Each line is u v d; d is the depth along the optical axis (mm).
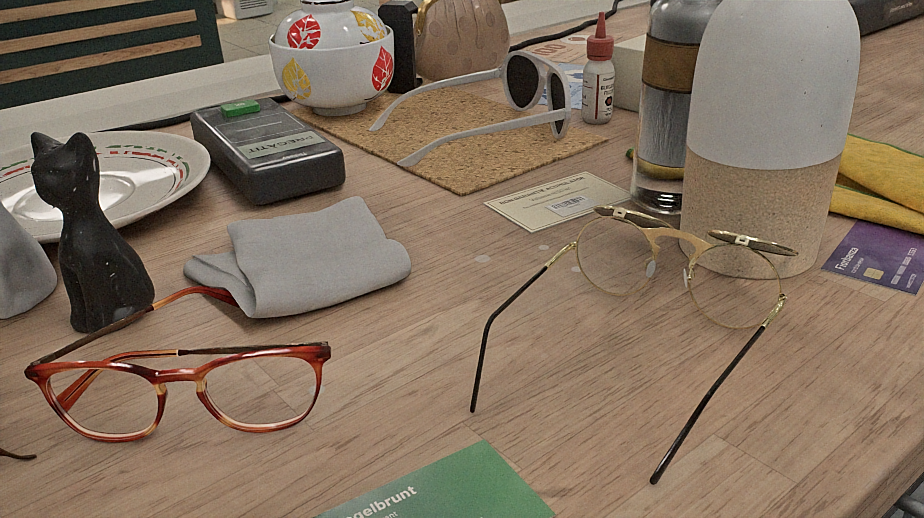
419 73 835
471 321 449
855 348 414
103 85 3587
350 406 386
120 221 524
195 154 633
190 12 3713
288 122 657
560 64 912
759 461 344
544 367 409
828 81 418
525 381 399
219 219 578
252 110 683
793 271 477
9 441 372
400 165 647
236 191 622
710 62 442
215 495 337
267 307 438
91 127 771
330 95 727
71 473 352
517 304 463
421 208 583
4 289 461
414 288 483
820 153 438
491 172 631
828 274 481
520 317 451
